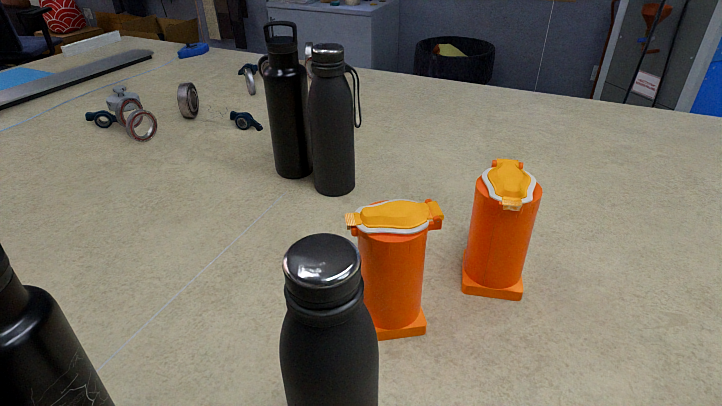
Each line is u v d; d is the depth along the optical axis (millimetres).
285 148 793
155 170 865
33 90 1175
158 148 941
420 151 921
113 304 579
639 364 499
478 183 538
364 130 1006
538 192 521
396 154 911
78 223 725
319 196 784
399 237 453
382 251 455
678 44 1741
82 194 796
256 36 2834
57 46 3357
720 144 937
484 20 2597
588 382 481
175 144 956
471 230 562
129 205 767
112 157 909
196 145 952
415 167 867
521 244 538
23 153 926
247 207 758
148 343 527
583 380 483
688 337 529
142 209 756
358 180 828
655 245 668
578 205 756
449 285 602
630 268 628
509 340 527
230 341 528
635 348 516
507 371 493
